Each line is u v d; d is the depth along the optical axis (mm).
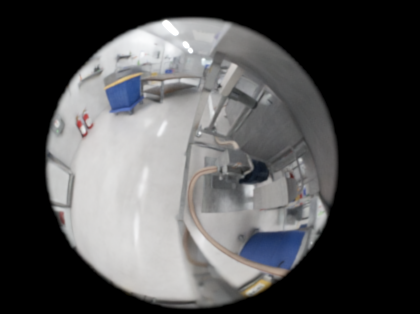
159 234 451
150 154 715
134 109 968
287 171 735
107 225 322
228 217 601
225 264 339
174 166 713
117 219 399
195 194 647
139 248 333
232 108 899
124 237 340
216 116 656
